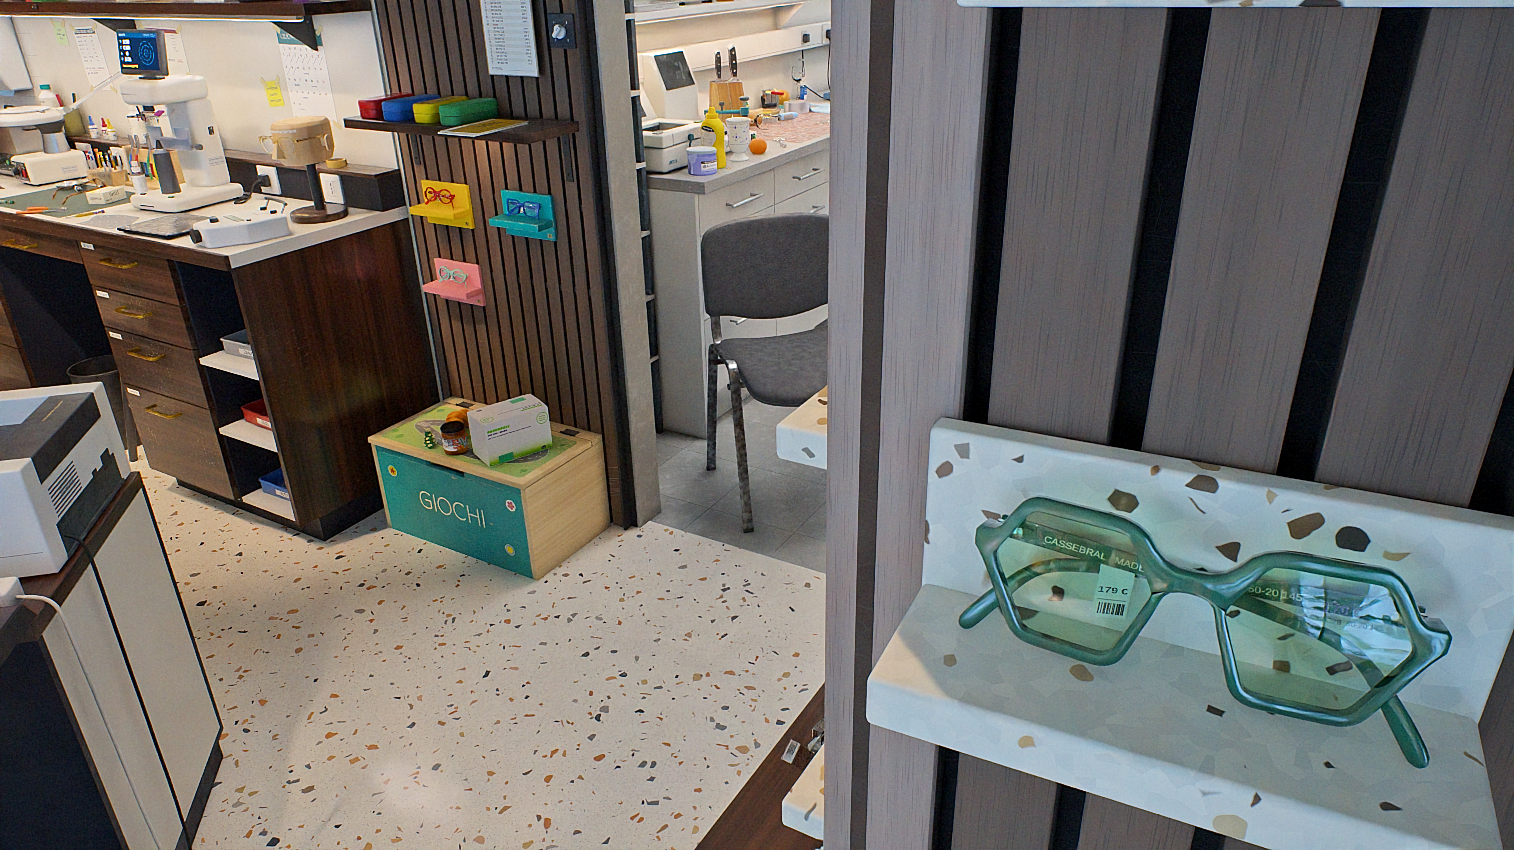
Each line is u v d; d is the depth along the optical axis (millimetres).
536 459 2772
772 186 3598
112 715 1698
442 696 2363
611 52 2477
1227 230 293
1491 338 274
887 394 364
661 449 3494
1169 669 328
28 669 1509
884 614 405
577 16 2396
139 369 3032
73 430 1704
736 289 3127
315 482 2917
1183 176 311
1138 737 301
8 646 1399
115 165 3386
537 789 2094
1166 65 300
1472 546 285
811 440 496
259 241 2660
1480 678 299
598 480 2936
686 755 2171
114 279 2902
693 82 3695
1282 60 270
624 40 2510
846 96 327
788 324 3923
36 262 3407
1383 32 275
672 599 2690
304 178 3056
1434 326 279
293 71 3012
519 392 3021
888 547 391
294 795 2096
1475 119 256
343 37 2851
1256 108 277
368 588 2773
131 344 2998
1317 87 269
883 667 333
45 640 1516
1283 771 287
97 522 1747
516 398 2832
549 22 2436
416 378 3169
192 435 3021
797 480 3267
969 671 330
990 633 347
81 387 1806
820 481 3257
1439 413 287
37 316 3443
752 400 3849
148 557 1914
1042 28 294
